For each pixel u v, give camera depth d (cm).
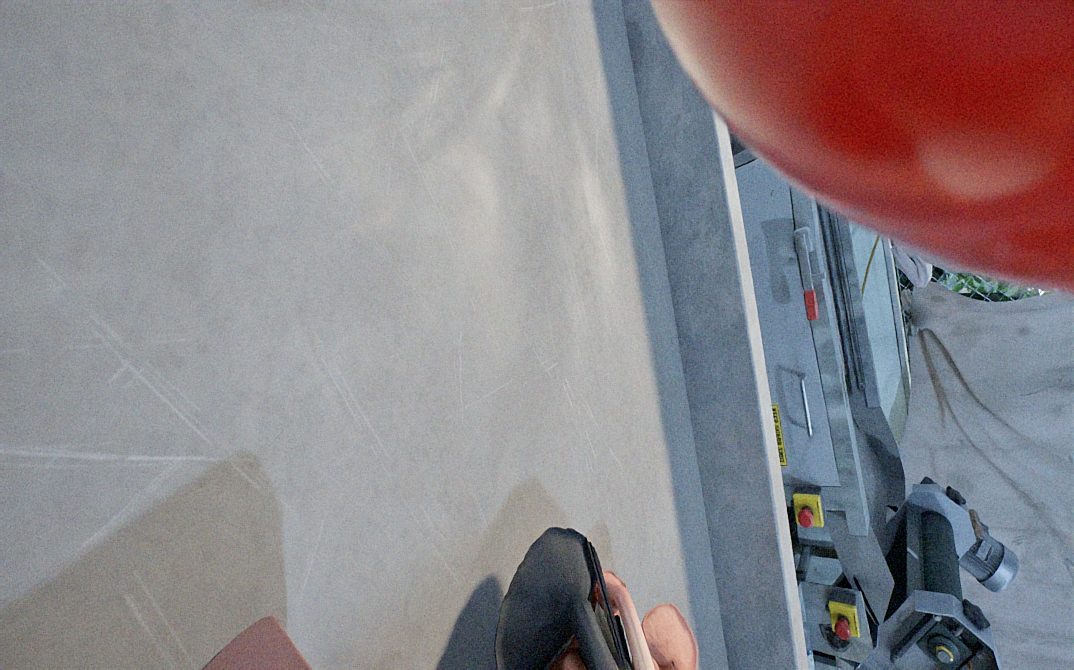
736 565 39.4
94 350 12.0
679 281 39.7
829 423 113.6
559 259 28.6
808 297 102.0
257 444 14.8
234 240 15.0
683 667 21.0
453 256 22.2
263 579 14.5
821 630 121.6
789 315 110.5
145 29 13.6
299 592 15.2
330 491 16.5
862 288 212.0
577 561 21.3
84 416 11.7
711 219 36.8
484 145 24.7
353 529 16.9
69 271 11.8
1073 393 171.9
